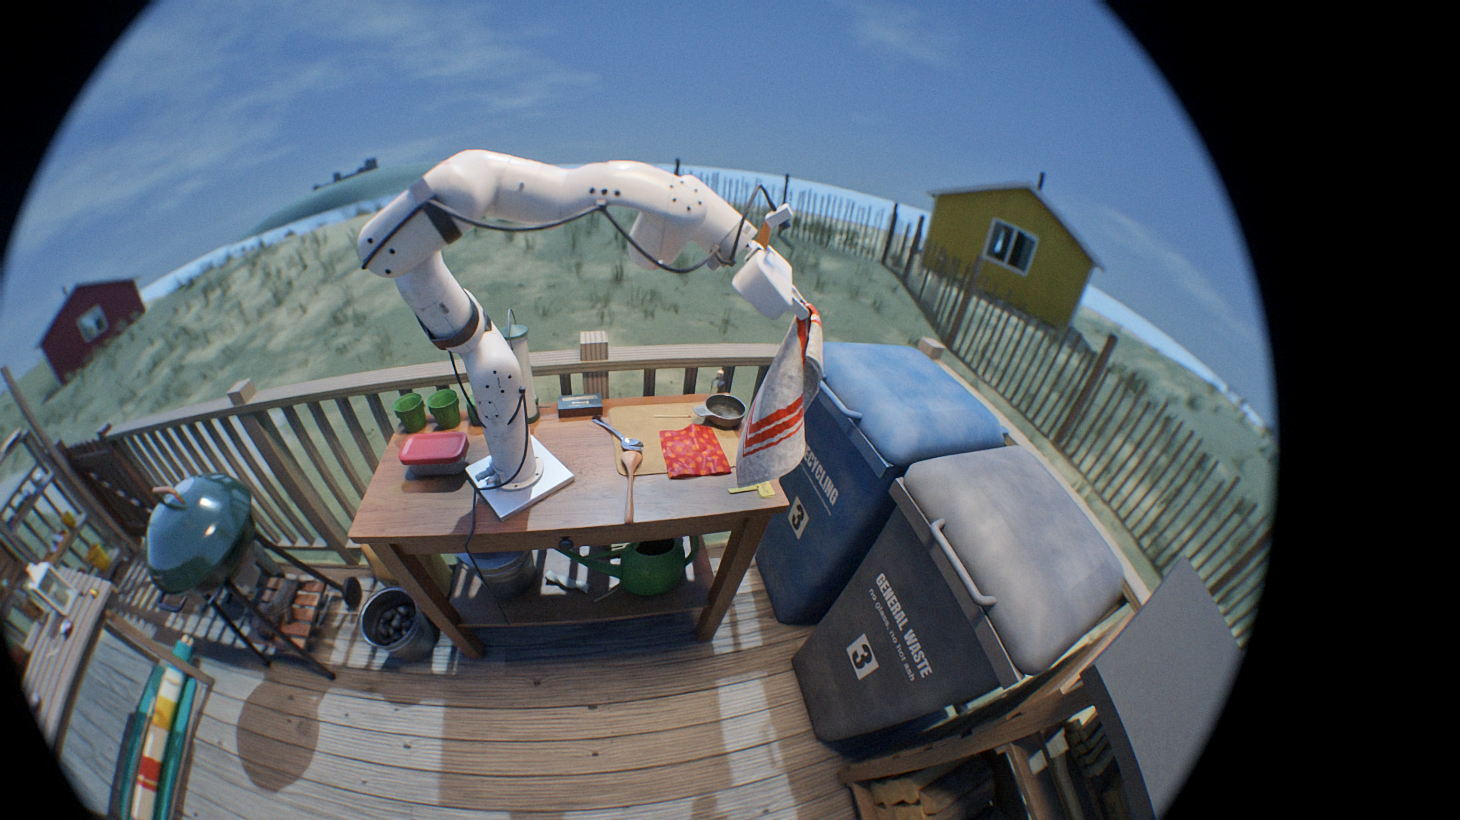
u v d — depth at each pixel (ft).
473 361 2.076
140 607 3.454
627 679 4.137
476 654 4.106
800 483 3.868
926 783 2.088
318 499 4.324
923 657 1.986
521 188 1.273
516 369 2.156
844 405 2.859
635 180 1.217
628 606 3.899
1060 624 1.100
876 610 2.584
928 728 2.959
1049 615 1.152
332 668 3.815
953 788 1.866
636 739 3.581
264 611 3.619
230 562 2.500
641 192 1.225
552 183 1.281
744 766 3.286
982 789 1.741
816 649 3.568
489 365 2.039
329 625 4.280
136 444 3.028
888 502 2.728
